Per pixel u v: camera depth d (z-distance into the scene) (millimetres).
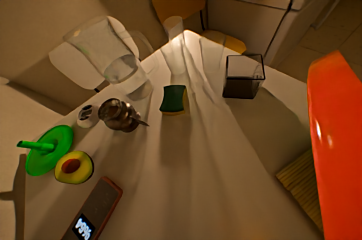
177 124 313
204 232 205
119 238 225
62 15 531
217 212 214
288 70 1139
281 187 212
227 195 223
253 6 713
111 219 242
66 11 531
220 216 211
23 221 295
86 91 791
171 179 254
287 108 275
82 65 607
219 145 267
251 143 256
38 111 559
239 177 232
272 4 640
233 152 254
